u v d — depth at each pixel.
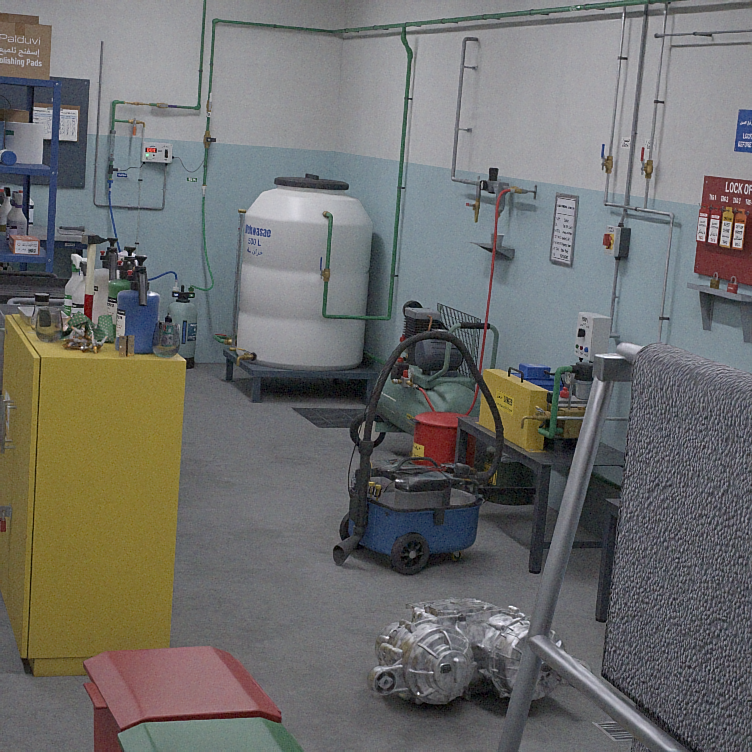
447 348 7.596
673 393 1.688
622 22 6.835
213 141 10.580
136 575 4.831
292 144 10.865
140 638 4.871
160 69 10.499
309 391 10.133
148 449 4.773
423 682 4.696
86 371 4.673
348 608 5.709
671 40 6.507
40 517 4.708
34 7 10.183
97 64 10.368
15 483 5.019
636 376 1.764
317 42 10.793
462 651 4.718
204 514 6.867
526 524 7.136
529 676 1.870
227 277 10.890
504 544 6.761
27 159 8.026
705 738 1.612
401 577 6.150
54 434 4.677
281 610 5.625
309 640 5.327
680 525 1.673
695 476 1.645
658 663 1.710
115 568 4.807
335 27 10.813
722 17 6.131
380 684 4.676
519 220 7.934
